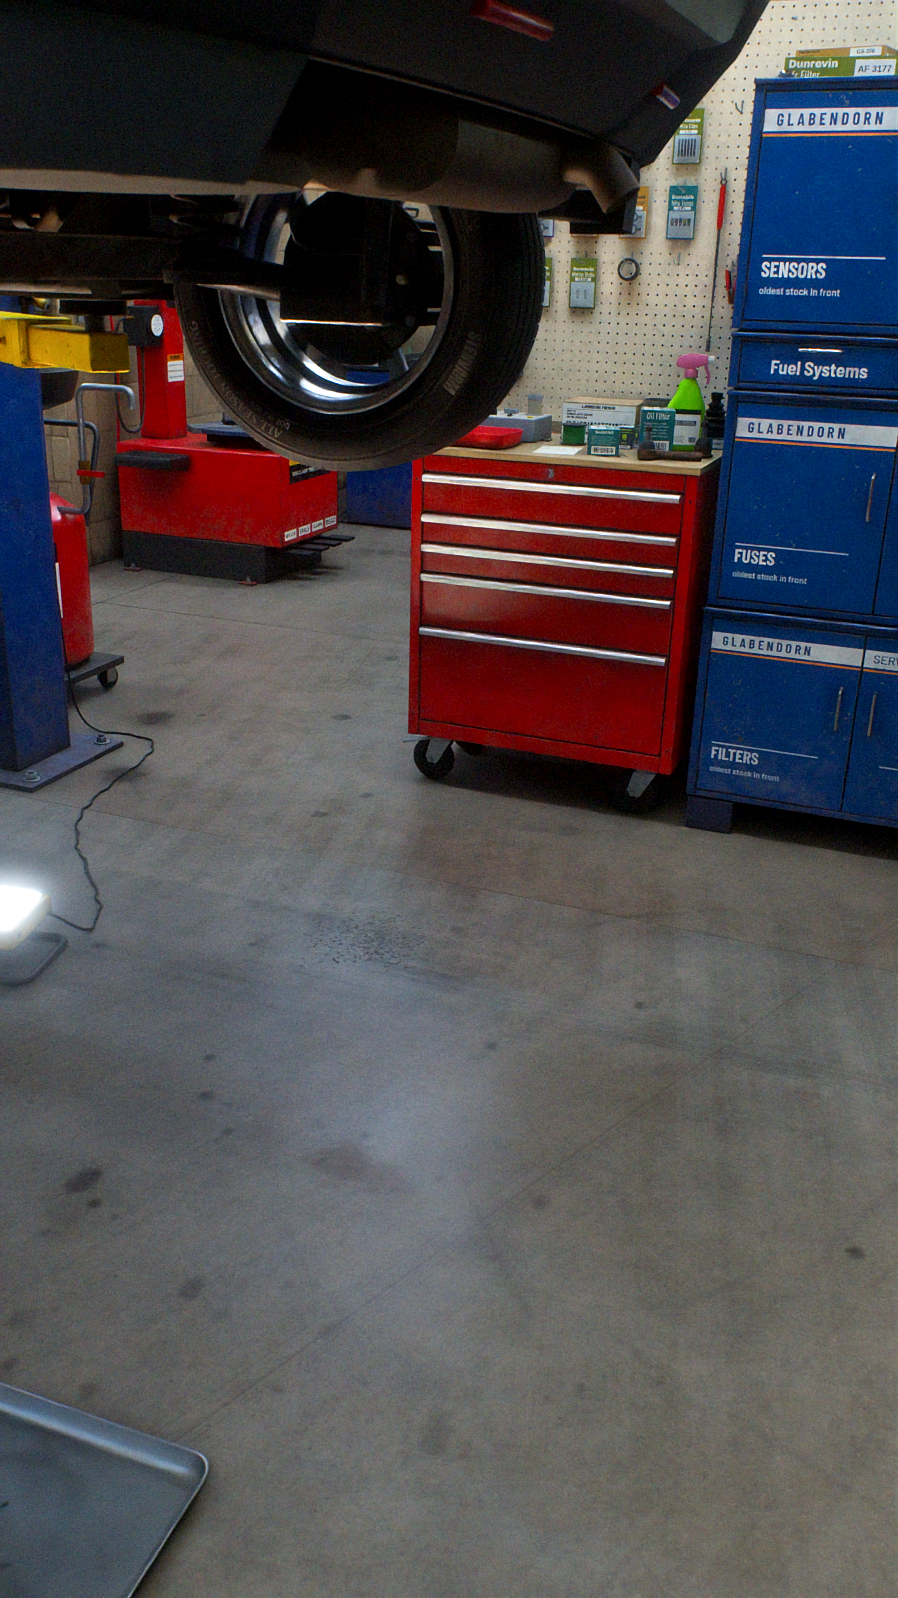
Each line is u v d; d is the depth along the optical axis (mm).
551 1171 2174
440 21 1026
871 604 3150
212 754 3961
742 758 3400
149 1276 1929
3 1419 1684
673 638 3335
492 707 3597
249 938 2895
